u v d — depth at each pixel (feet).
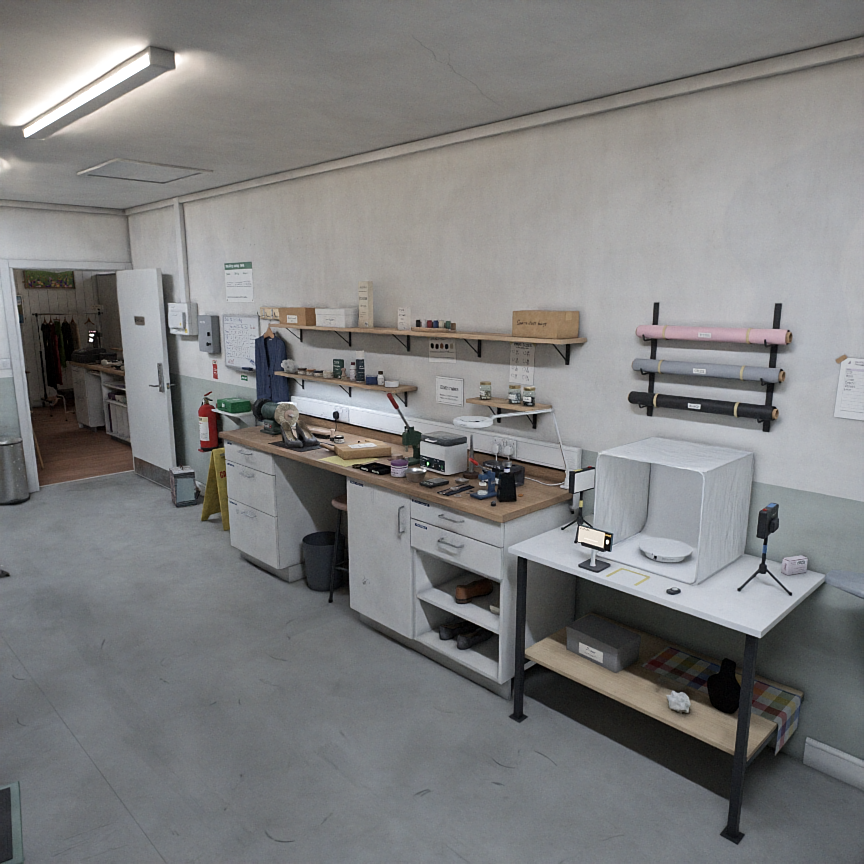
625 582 8.044
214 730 9.423
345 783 8.396
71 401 34.033
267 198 15.791
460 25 6.846
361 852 7.357
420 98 9.395
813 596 8.400
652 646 9.740
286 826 7.719
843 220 7.608
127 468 23.664
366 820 7.805
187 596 13.611
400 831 7.644
